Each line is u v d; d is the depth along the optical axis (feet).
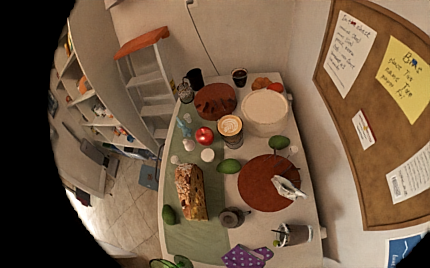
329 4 1.015
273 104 1.833
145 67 2.372
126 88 1.965
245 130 1.860
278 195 1.166
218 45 2.396
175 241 0.767
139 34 1.743
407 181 0.327
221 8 1.845
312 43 1.617
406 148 0.407
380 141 0.649
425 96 0.278
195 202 0.963
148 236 1.828
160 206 1.047
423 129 0.291
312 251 0.770
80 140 1.626
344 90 1.077
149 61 2.293
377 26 0.535
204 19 1.943
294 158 1.598
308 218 1.085
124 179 3.056
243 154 1.634
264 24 2.175
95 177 1.972
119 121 1.878
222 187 1.345
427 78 0.249
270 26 2.213
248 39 2.383
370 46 0.663
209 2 1.716
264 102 1.854
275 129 1.707
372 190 0.625
